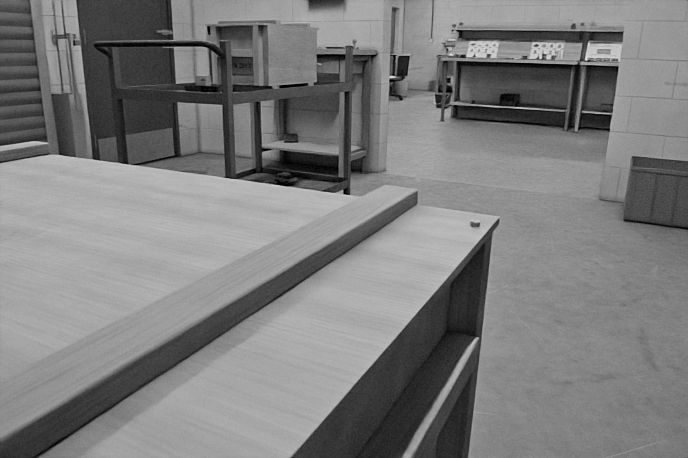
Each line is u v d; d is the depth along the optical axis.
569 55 7.140
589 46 7.058
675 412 1.424
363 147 4.214
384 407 0.416
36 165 0.780
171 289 0.378
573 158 5.059
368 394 0.380
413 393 0.450
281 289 0.369
